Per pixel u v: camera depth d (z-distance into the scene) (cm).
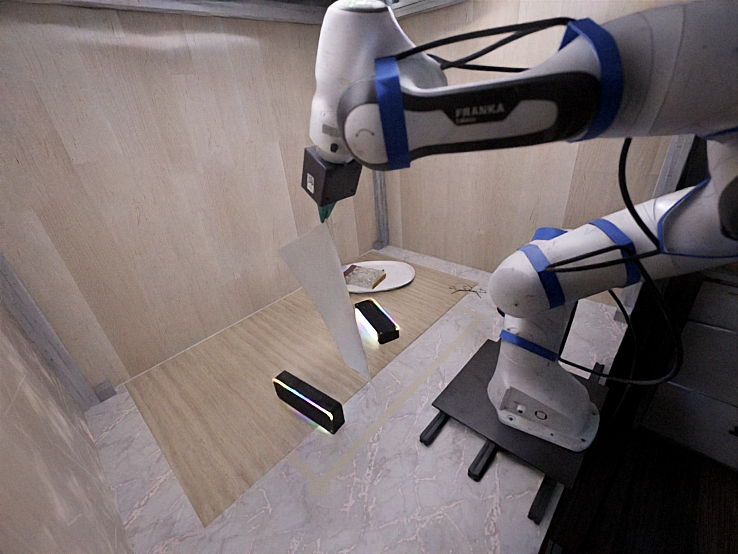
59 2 68.0
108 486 68.8
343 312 78.7
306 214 129.5
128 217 87.6
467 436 72.7
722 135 32.7
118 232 86.9
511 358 68.5
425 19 111.5
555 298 52.5
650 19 28.5
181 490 68.0
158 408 87.3
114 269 88.4
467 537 56.5
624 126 31.8
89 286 85.4
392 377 89.6
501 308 57.5
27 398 51.0
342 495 64.3
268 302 127.5
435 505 61.3
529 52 95.6
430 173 134.1
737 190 30.7
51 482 41.5
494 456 68.3
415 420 77.4
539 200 109.9
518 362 67.4
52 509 37.5
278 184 117.2
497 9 96.7
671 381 127.4
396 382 88.0
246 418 81.9
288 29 105.2
